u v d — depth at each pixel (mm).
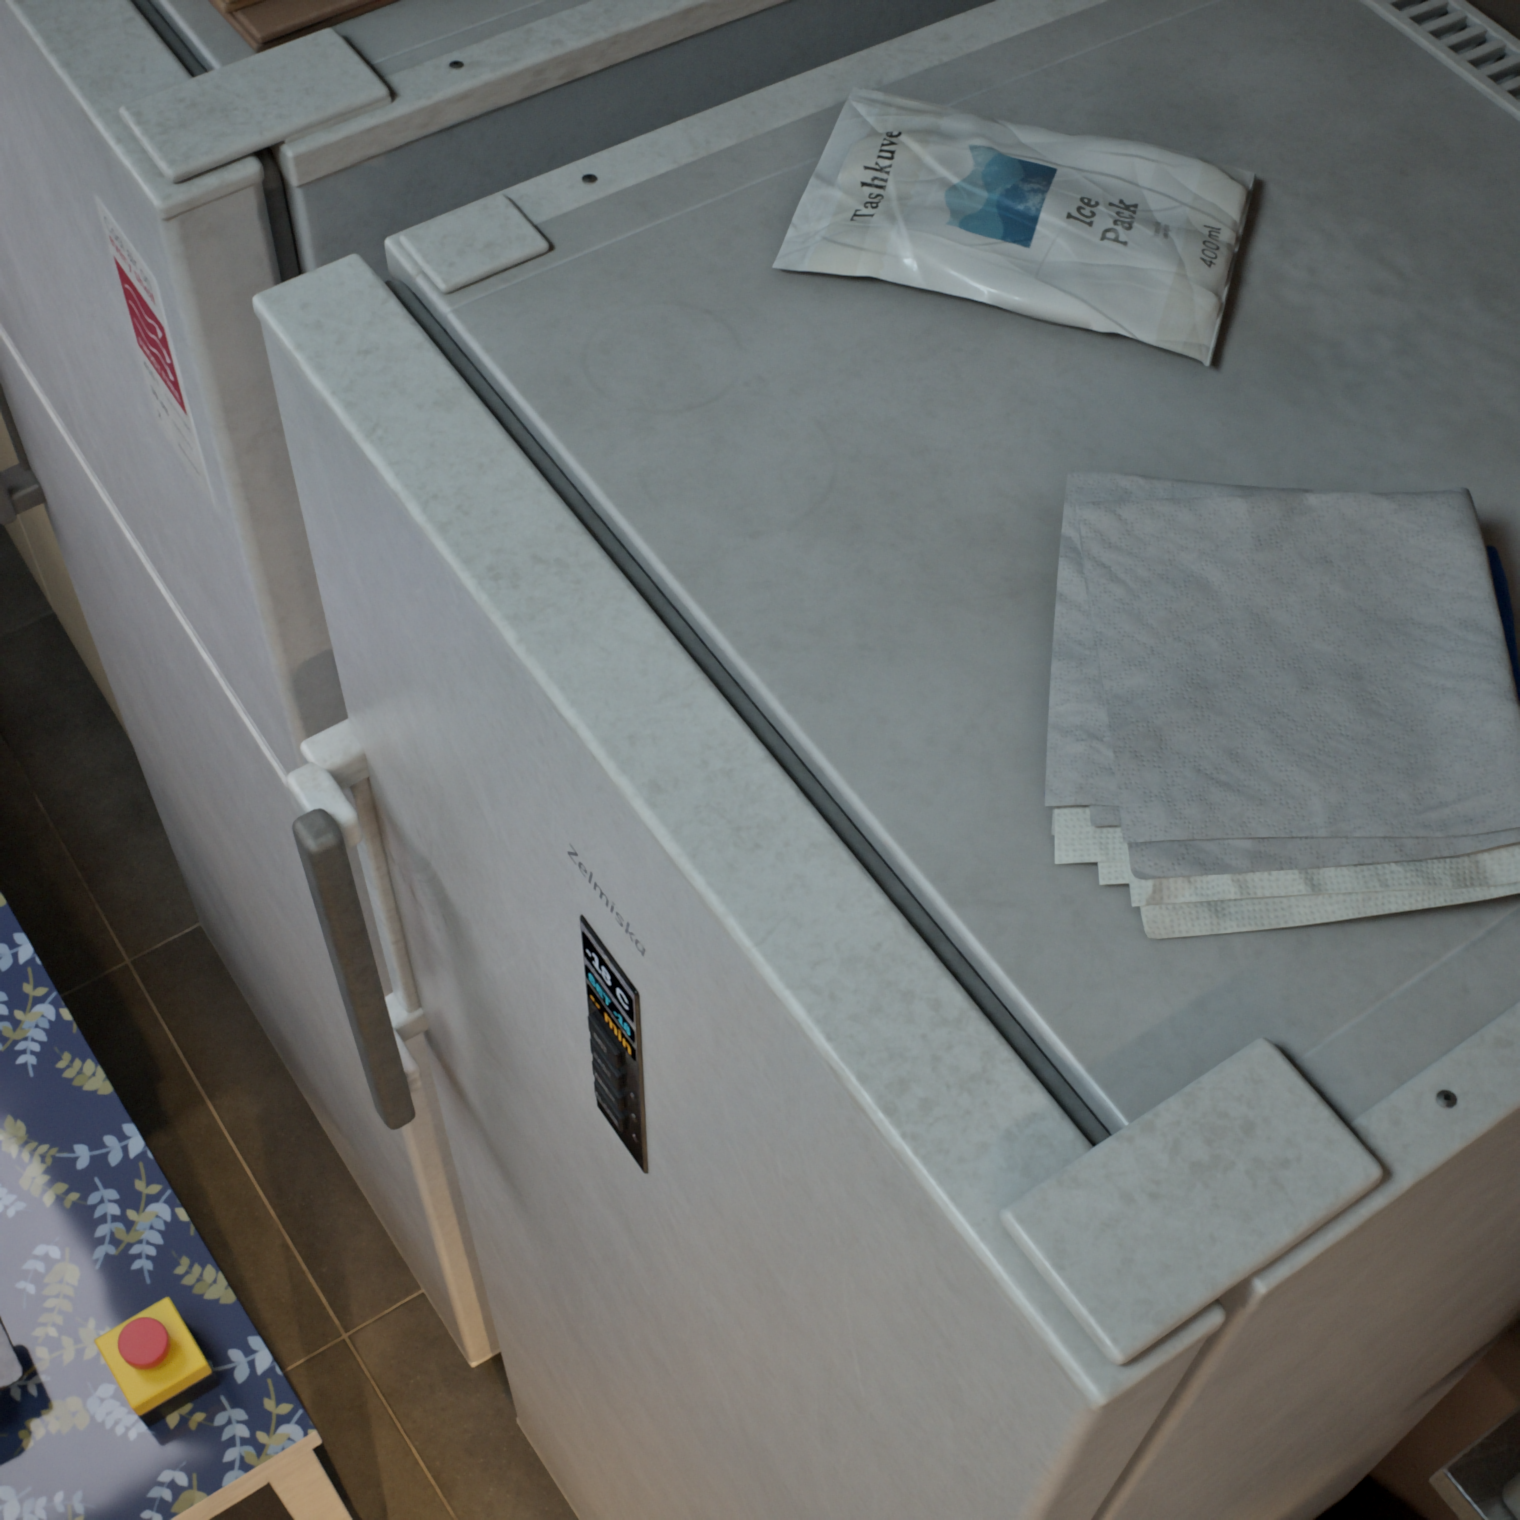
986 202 937
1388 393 905
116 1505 1576
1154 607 806
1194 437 884
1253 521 825
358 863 1443
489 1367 2371
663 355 899
